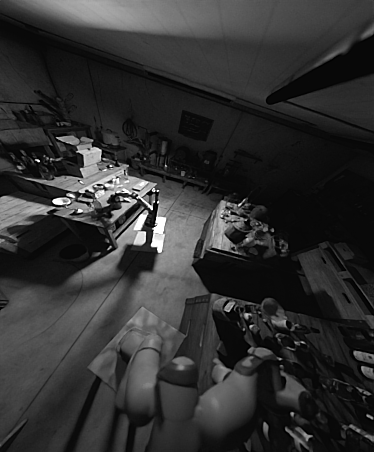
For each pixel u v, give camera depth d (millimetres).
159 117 3069
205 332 908
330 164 3215
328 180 3363
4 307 1277
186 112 2887
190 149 3526
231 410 337
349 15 233
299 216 2939
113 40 967
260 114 2711
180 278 1896
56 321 1294
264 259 1487
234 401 356
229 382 413
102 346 1249
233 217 1974
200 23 404
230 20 347
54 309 1351
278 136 2955
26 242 1452
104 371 727
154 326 915
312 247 2089
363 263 1678
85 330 1297
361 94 511
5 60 2239
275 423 691
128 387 409
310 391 807
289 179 3700
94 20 686
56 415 957
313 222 2531
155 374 431
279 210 3868
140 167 3461
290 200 3449
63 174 1734
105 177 1945
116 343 813
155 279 1803
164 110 2945
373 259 1656
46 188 1588
